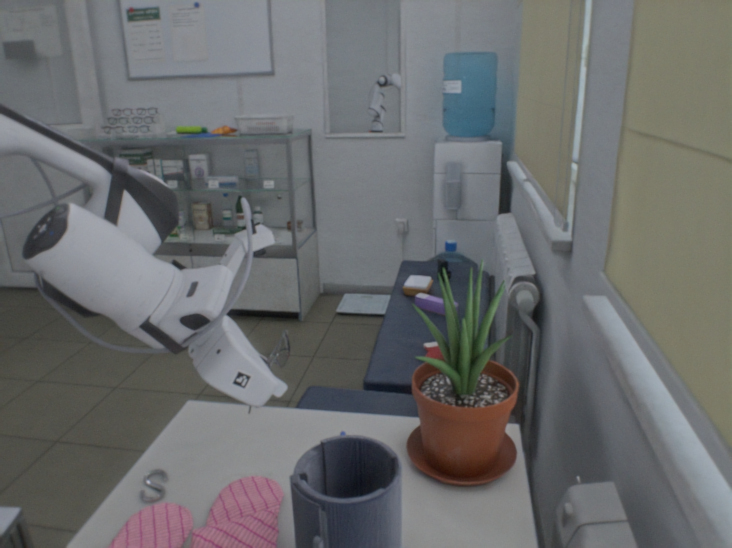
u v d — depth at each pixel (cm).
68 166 61.8
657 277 70.6
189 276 61.0
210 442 83.1
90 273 53.7
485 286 121.3
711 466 54.1
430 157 310.4
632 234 81.4
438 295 220.0
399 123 306.1
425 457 78.2
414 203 320.4
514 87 282.7
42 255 52.2
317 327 299.4
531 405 171.3
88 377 251.6
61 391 240.0
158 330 57.7
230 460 79.1
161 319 58.1
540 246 182.4
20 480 184.3
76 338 291.4
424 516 68.0
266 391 60.2
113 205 62.1
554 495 141.9
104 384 245.5
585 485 79.2
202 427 86.9
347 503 51.8
